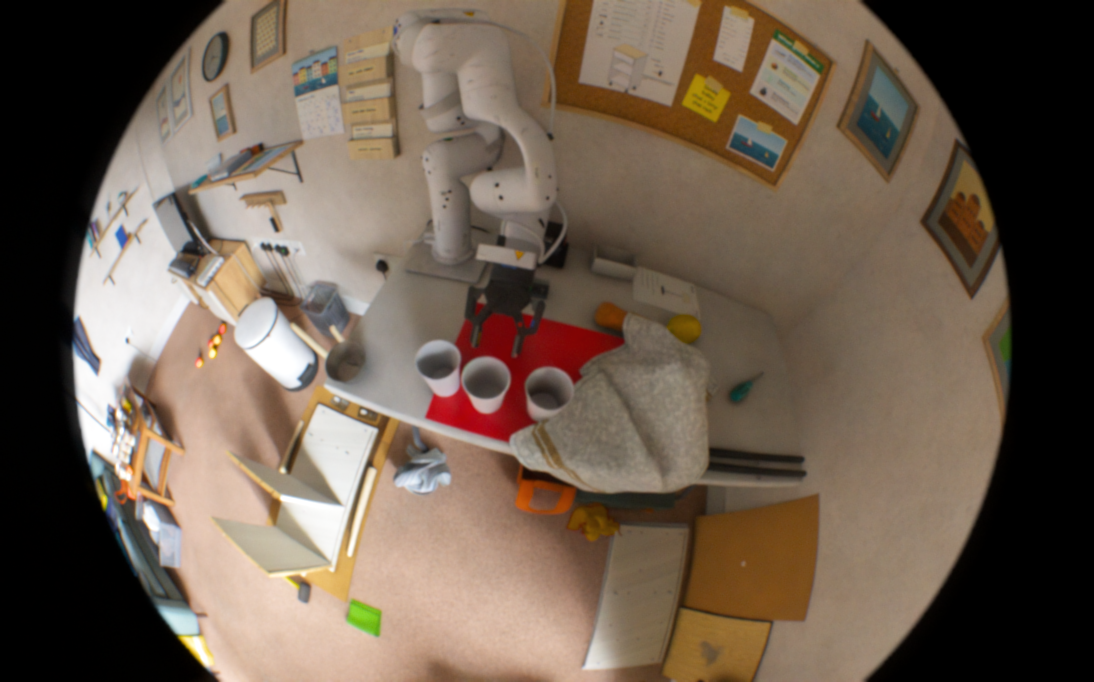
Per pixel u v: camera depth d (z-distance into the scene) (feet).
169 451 1.850
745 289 2.732
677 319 2.163
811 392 2.427
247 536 1.579
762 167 1.639
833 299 2.256
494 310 1.641
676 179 2.032
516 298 1.628
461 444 3.844
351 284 4.112
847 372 1.919
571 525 3.404
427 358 1.689
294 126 1.825
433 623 2.369
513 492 3.587
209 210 2.808
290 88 1.396
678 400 1.681
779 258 2.277
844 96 0.726
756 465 1.752
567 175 2.248
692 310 2.525
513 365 1.969
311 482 3.008
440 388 1.641
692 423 1.625
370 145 2.038
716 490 3.620
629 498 3.142
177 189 2.086
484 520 3.321
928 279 0.815
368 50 1.256
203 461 2.447
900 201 1.012
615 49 1.255
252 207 2.577
